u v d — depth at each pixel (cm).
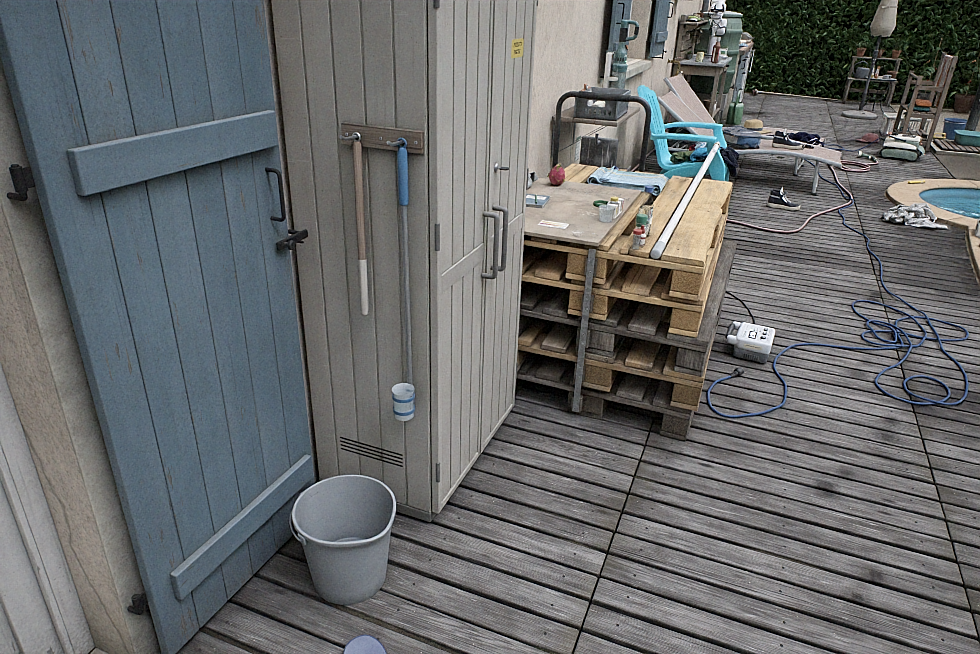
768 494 231.4
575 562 201.0
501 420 252.7
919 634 181.6
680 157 556.7
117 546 151.8
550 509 221.3
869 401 287.2
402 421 199.1
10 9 103.1
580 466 241.8
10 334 128.9
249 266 162.9
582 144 367.3
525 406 275.8
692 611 186.2
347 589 181.1
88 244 123.0
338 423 209.8
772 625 182.7
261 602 184.7
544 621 181.9
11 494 141.5
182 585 161.1
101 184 120.5
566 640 176.8
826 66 1182.6
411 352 187.3
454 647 173.9
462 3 157.7
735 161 540.0
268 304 172.1
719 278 291.0
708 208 283.4
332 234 181.3
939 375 309.7
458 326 195.1
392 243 175.1
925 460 251.3
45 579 153.2
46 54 109.3
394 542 206.1
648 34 604.6
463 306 195.7
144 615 163.9
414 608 184.4
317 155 173.0
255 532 186.9
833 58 1181.5
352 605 184.6
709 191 308.4
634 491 230.6
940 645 178.6
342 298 188.9
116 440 137.6
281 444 189.5
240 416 171.1
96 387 131.2
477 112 178.0
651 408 256.9
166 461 151.3
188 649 171.1
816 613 186.8
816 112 1033.9
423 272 175.1
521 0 191.1
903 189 606.2
